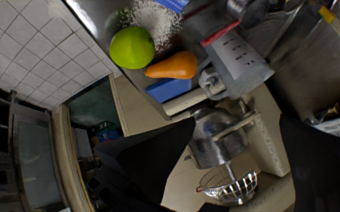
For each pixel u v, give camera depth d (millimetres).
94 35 164
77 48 952
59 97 1354
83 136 2190
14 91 821
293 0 175
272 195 380
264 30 286
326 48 205
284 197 356
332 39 169
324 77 251
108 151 60
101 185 68
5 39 438
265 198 386
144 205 52
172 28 217
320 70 261
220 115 556
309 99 351
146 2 152
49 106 1380
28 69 787
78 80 1298
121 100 1327
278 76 501
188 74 267
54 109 1464
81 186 1159
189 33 245
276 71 502
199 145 534
